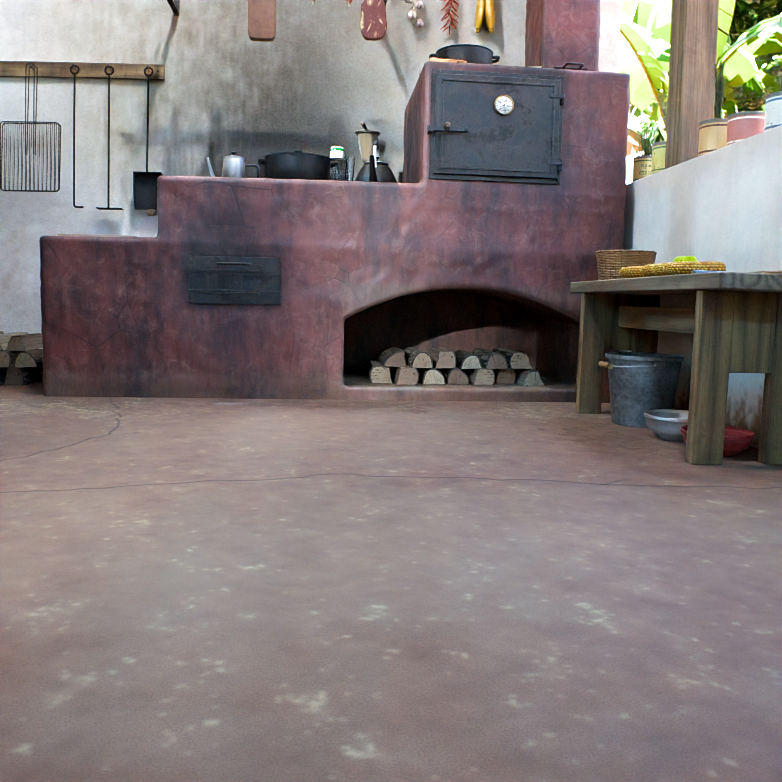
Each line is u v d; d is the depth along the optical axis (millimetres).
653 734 640
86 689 693
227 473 1587
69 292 2687
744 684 728
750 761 600
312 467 1665
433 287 2802
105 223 3358
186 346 2748
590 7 3080
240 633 825
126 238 2686
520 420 2413
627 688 720
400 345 3439
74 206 3275
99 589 936
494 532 1219
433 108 2714
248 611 885
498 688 718
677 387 2488
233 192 2698
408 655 783
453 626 857
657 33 6623
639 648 807
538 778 578
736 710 679
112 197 3348
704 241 2312
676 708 683
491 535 1202
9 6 3211
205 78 3322
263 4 2911
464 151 2729
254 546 1121
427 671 750
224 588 954
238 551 1097
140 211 3366
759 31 5500
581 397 2583
